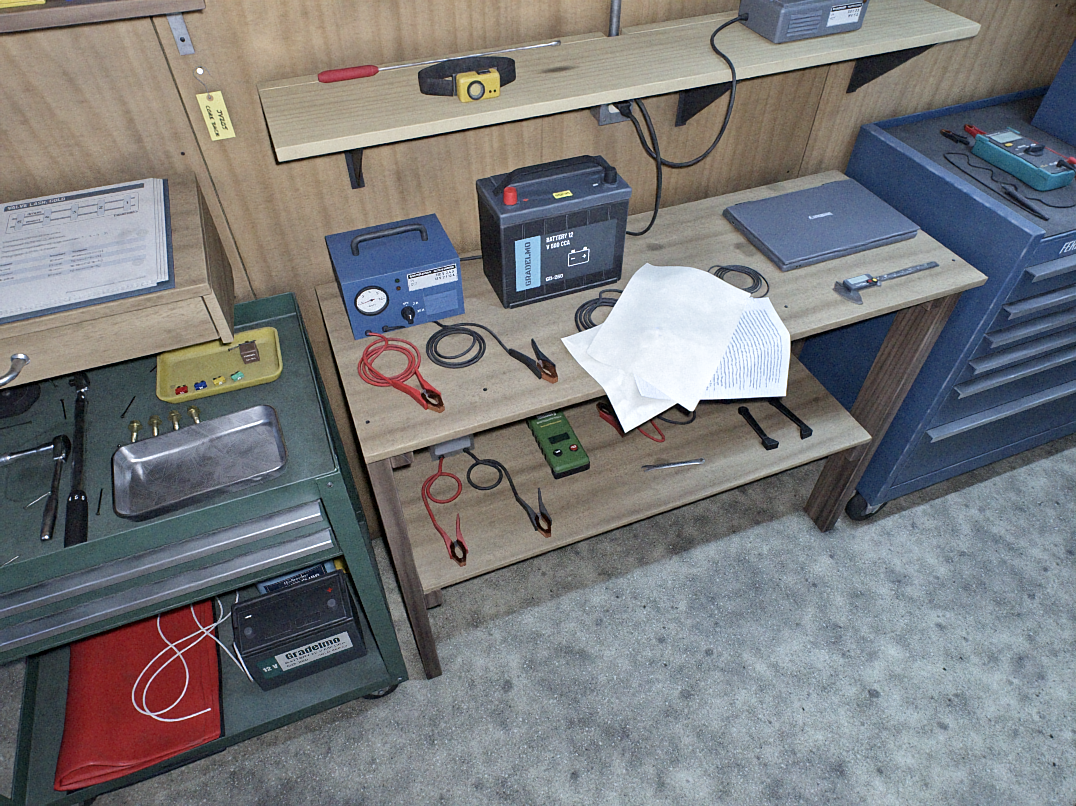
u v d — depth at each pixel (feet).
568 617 6.015
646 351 3.854
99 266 3.062
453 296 4.037
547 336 4.038
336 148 3.146
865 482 6.124
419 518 5.069
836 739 5.330
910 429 5.462
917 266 4.456
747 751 5.274
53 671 5.261
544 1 3.777
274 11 3.356
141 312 3.068
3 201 3.490
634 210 4.979
